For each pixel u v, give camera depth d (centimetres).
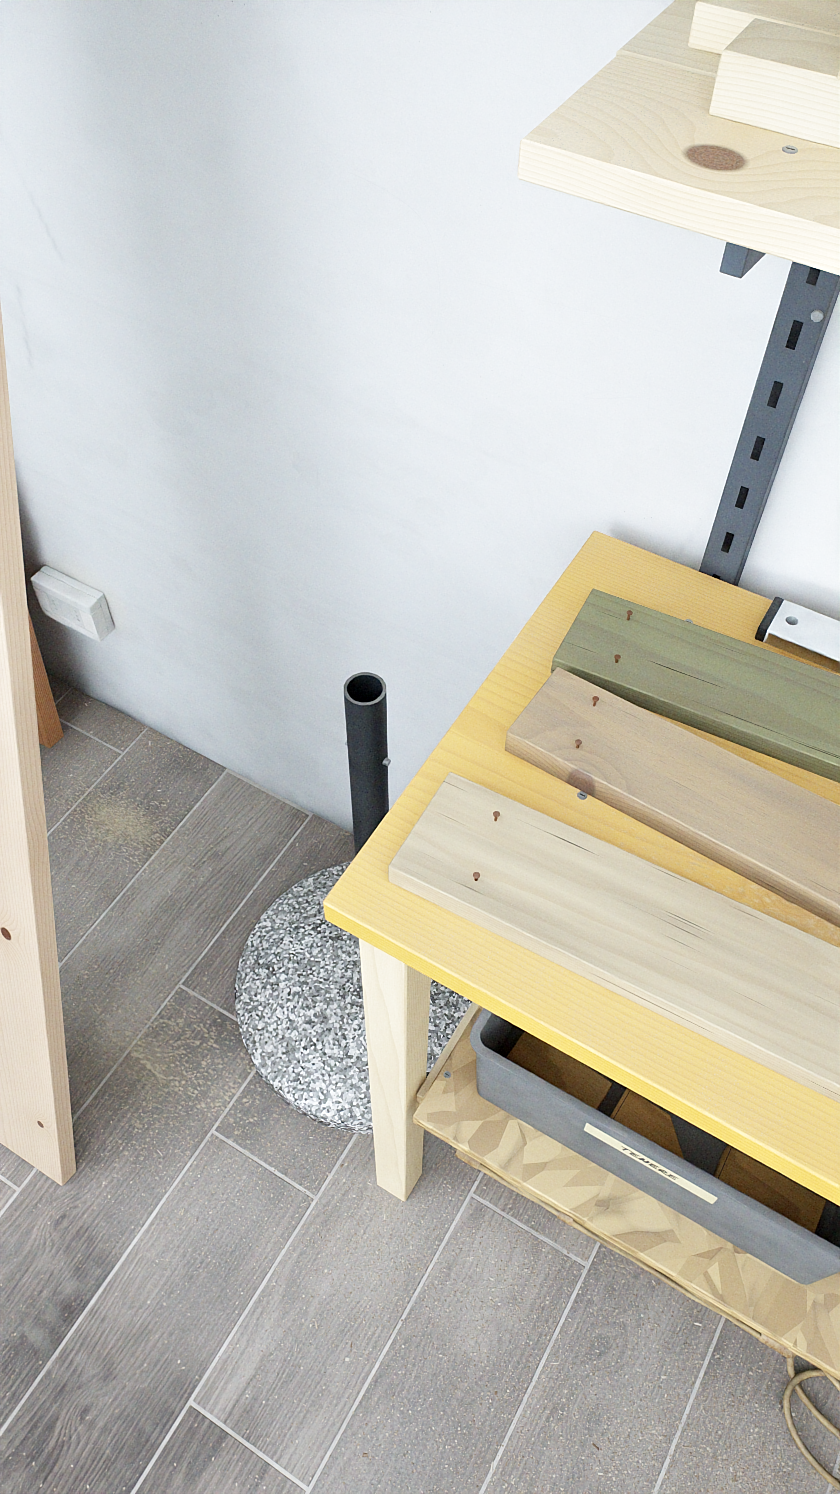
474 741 87.4
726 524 93.7
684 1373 135.6
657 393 91.1
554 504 106.1
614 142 54.1
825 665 91.8
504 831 79.9
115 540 154.2
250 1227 145.2
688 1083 71.4
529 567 114.0
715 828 79.8
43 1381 134.7
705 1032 72.6
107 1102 154.7
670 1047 72.8
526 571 114.6
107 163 105.1
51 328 127.7
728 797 81.4
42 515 160.0
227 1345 137.1
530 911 76.2
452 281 94.0
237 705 170.1
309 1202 147.0
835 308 78.5
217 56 90.4
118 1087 156.0
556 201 83.7
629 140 54.2
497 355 97.1
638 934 75.2
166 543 147.7
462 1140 112.5
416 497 115.5
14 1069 135.2
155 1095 155.3
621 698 86.9
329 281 101.0
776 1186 107.8
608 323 88.9
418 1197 147.5
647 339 88.1
